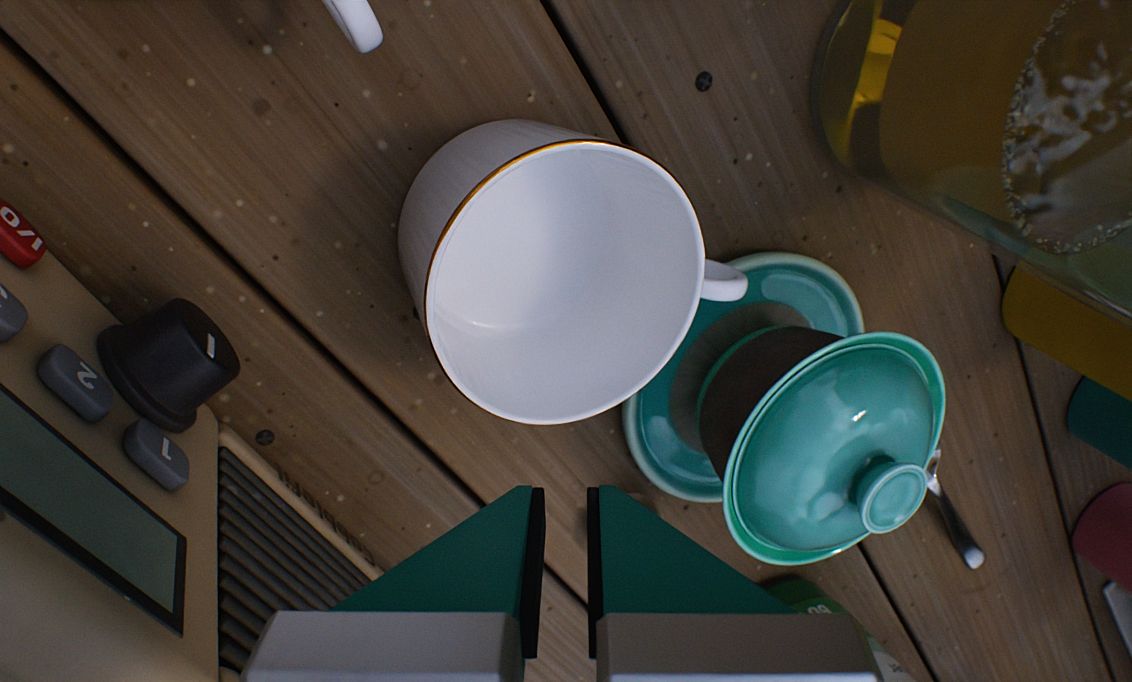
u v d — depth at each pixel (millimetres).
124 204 222
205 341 205
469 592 99
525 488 126
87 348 195
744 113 285
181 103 217
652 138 276
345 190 243
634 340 254
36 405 157
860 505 254
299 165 235
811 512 265
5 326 157
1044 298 357
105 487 160
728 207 300
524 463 314
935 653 503
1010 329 386
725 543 379
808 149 302
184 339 199
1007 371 407
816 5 278
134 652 139
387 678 83
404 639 87
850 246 331
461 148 231
